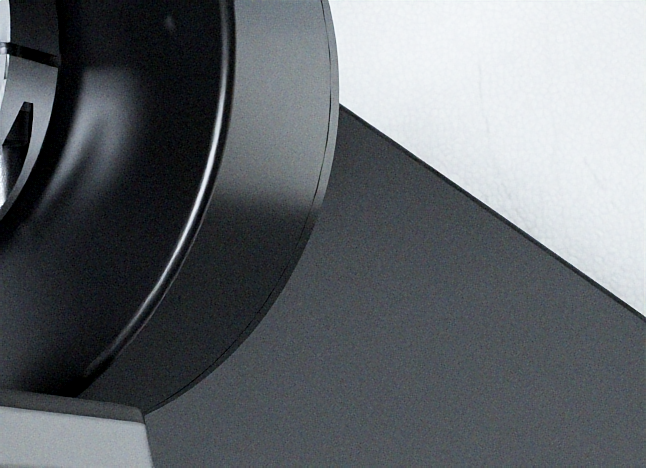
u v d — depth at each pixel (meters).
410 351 0.252
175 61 0.150
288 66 0.164
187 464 0.258
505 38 0.333
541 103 0.330
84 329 0.152
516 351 0.248
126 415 0.150
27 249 0.154
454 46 0.336
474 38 0.335
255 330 0.258
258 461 0.255
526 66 0.332
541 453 0.245
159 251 0.150
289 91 0.164
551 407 0.246
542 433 0.246
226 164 0.151
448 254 0.253
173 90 0.150
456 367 0.250
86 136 0.153
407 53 0.338
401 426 0.251
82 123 0.153
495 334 0.249
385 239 0.255
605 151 0.326
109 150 0.152
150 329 0.154
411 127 0.335
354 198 0.257
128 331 0.151
